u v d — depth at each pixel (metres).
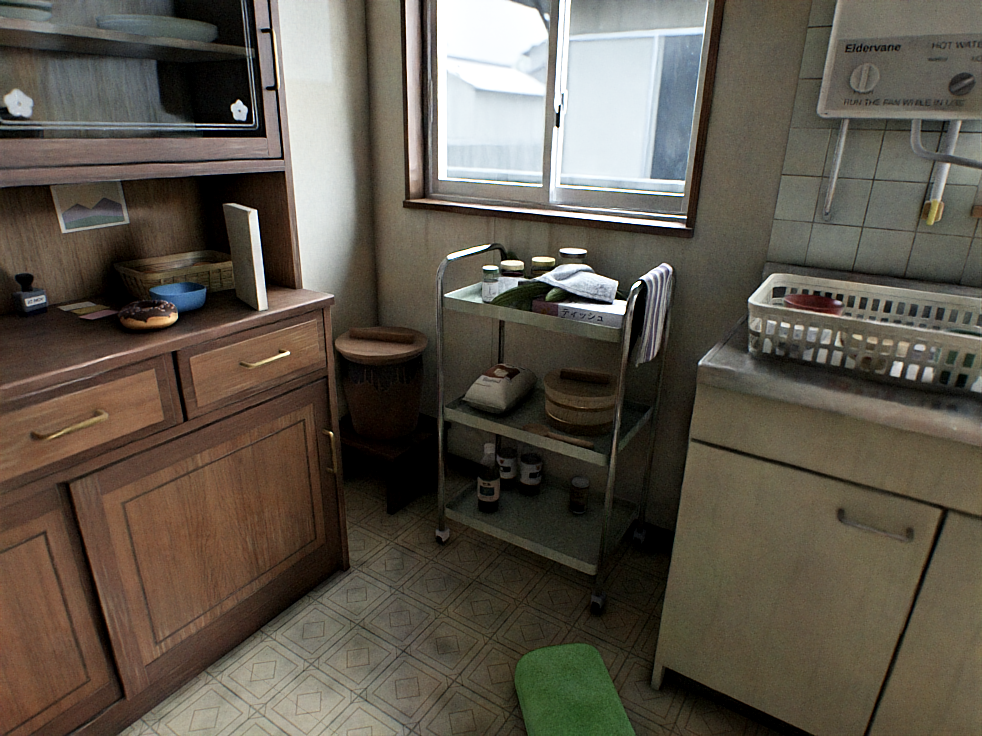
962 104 1.084
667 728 1.285
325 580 1.689
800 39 1.302
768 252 1.455
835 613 1.078
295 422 1.457
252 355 1.294
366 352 1.867
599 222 1.649
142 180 1.428
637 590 1.677
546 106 1.741
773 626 1.151
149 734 1.246
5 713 1.056
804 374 1.032
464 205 1.885
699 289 1.577
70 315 1.249
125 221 1.416
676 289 1.610
